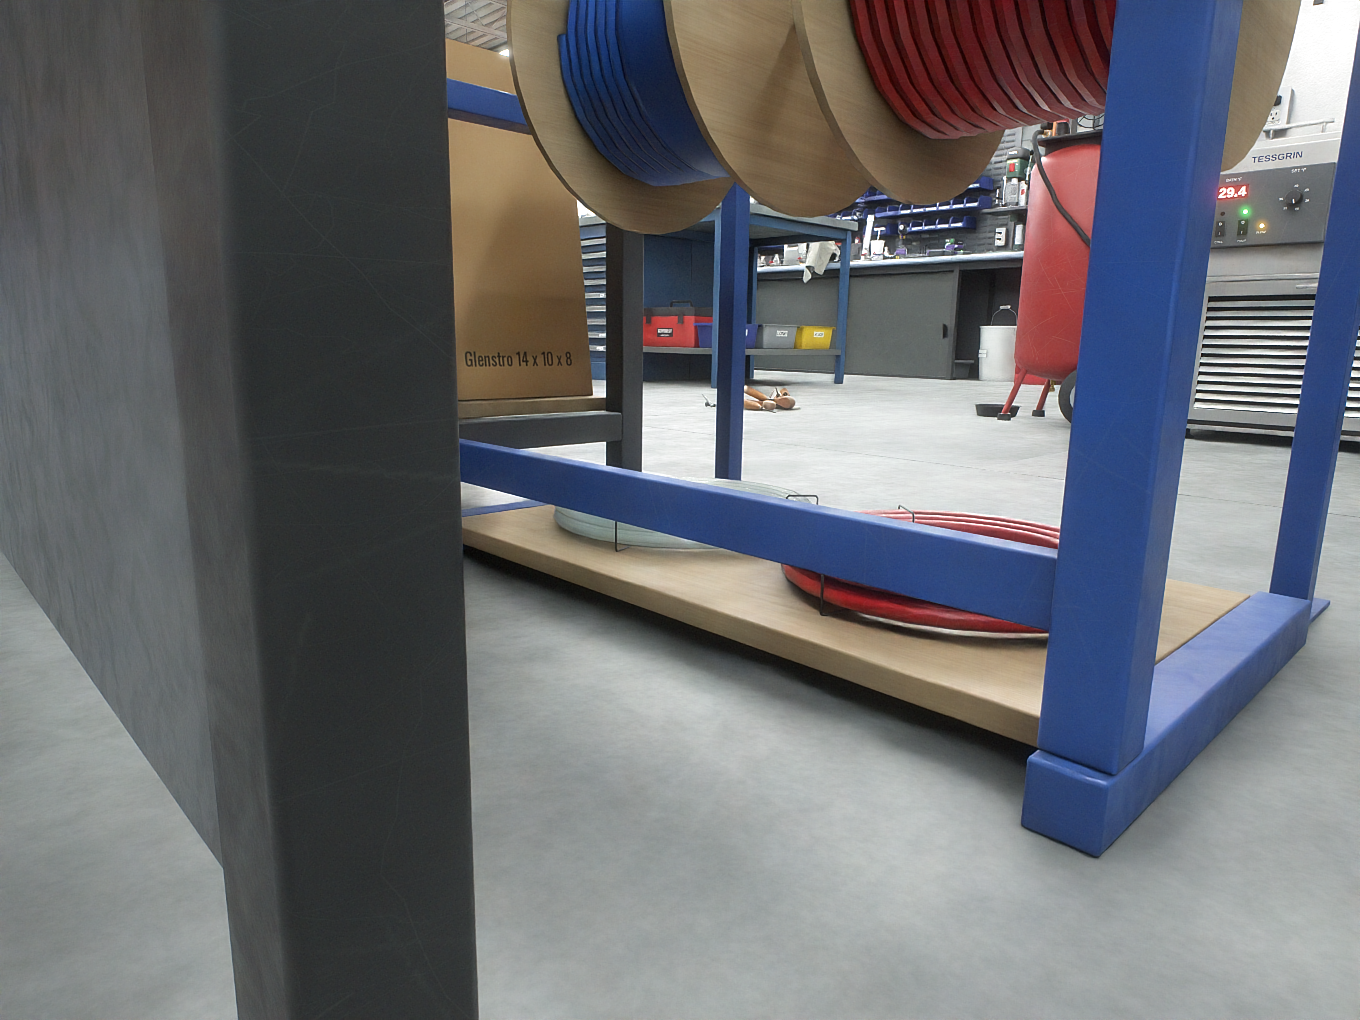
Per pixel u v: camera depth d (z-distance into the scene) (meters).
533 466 0.758
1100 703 0.414
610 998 0.322
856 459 1.817
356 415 0.150
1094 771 0.419
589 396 1.248
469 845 0.181
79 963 0.335
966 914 0.374
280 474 0.143
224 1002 0.317
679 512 0.628
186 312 0.151
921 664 0.555
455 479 0.166
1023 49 0.542
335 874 0.161
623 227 0.892
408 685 0.165
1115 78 0.375
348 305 0.146
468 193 1.111
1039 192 2.639
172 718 0.254
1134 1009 0.322
